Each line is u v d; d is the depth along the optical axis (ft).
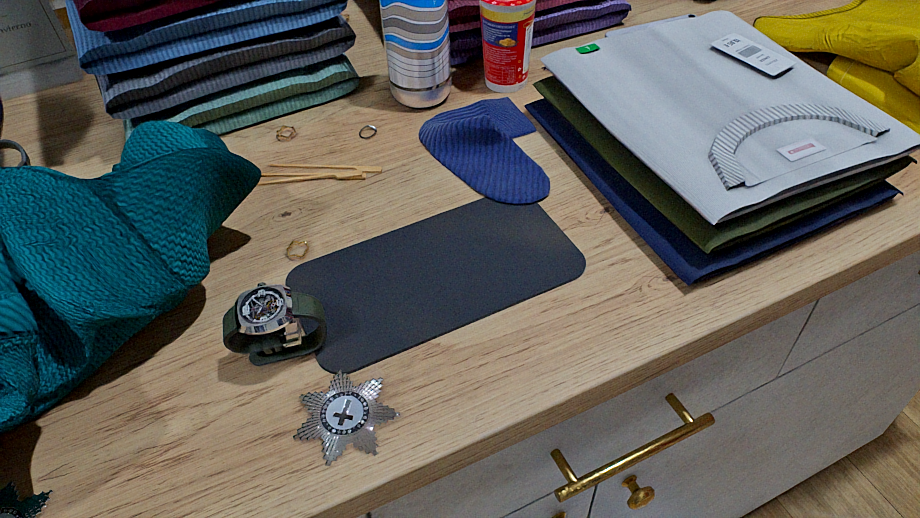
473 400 1.651
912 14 2.680
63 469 1.553
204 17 2.123
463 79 2.626
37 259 1.524
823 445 3.639
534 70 2.656
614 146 2.076
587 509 2.516
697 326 1.782
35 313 1.615
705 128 1.975
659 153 1.904
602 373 1.692
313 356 1.754
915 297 2.640
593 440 2.092
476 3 2.501
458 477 1.837
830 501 4.261
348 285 1.901
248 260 1.996
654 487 2.715
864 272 1.998
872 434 4.078
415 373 1.710
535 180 2.180
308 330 1.797
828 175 1.875
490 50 2.438
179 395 1.684
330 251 2.011
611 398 1.766
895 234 1.991
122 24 2.016
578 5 2.745
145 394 1.688
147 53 2.145
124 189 1.501
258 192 2.205
